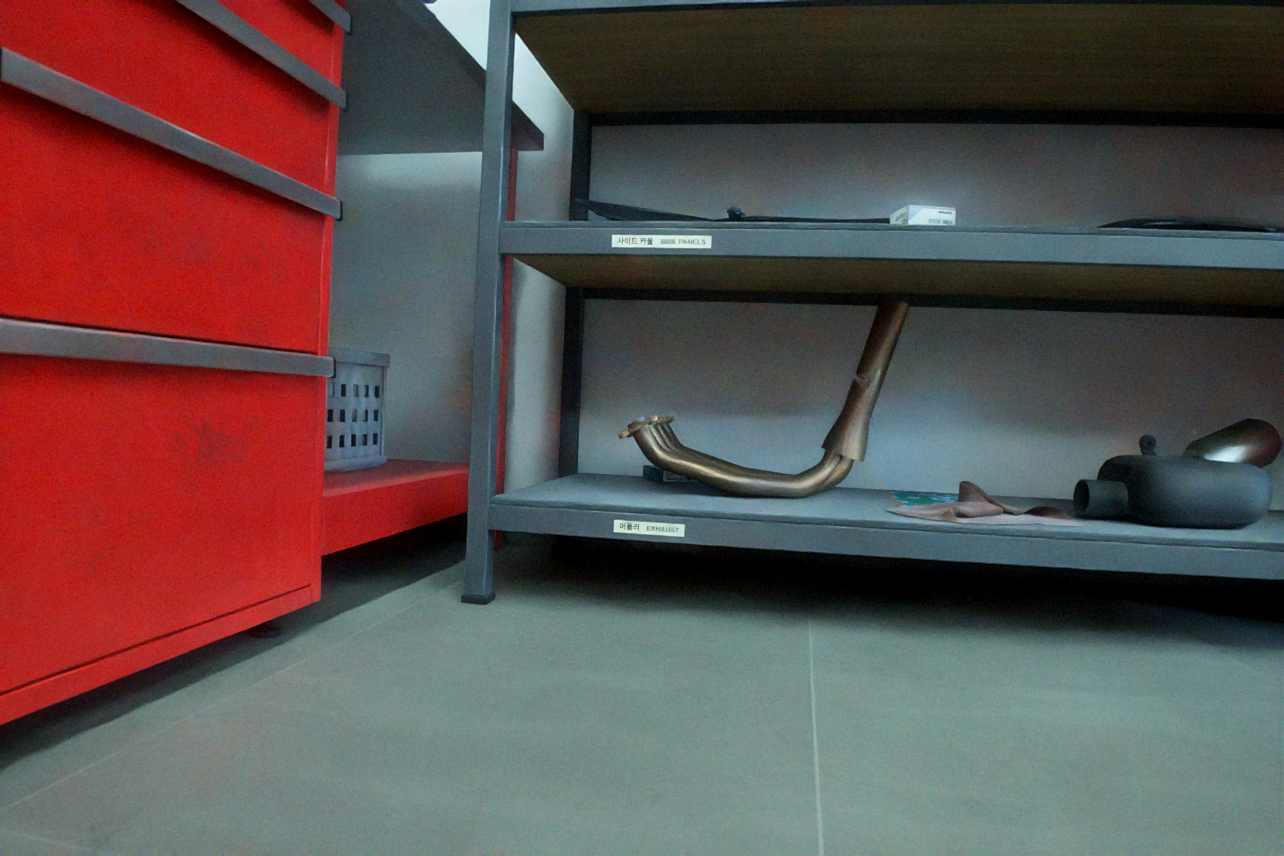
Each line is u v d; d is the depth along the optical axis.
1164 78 1.492
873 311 1.801
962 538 1.222
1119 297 1.631
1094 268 1.342
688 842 0.631
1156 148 1.696
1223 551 1.160
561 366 1.921
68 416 0.730
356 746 0.776
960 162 1.765
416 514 1.451
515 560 1.737
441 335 1.970
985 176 1.757
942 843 0.639
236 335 0.957
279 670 0.977
